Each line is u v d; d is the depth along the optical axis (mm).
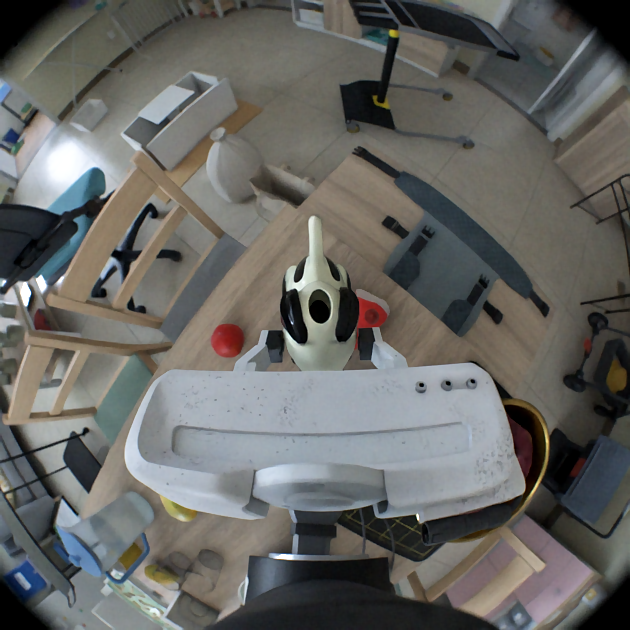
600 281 1148
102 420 775
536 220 1207
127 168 1367
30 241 507
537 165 1235
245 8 1542
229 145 951
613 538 414
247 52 1423
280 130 1320
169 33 1572
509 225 1213
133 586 432
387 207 790
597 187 999
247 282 493
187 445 105
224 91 1149
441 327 469
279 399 123
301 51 1394
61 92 1254
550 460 1018
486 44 556
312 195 804
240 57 1419
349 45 1384
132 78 1499
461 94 1303
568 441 1018
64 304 434
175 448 103
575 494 648
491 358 736
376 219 788
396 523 438
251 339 484
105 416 776
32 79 785
